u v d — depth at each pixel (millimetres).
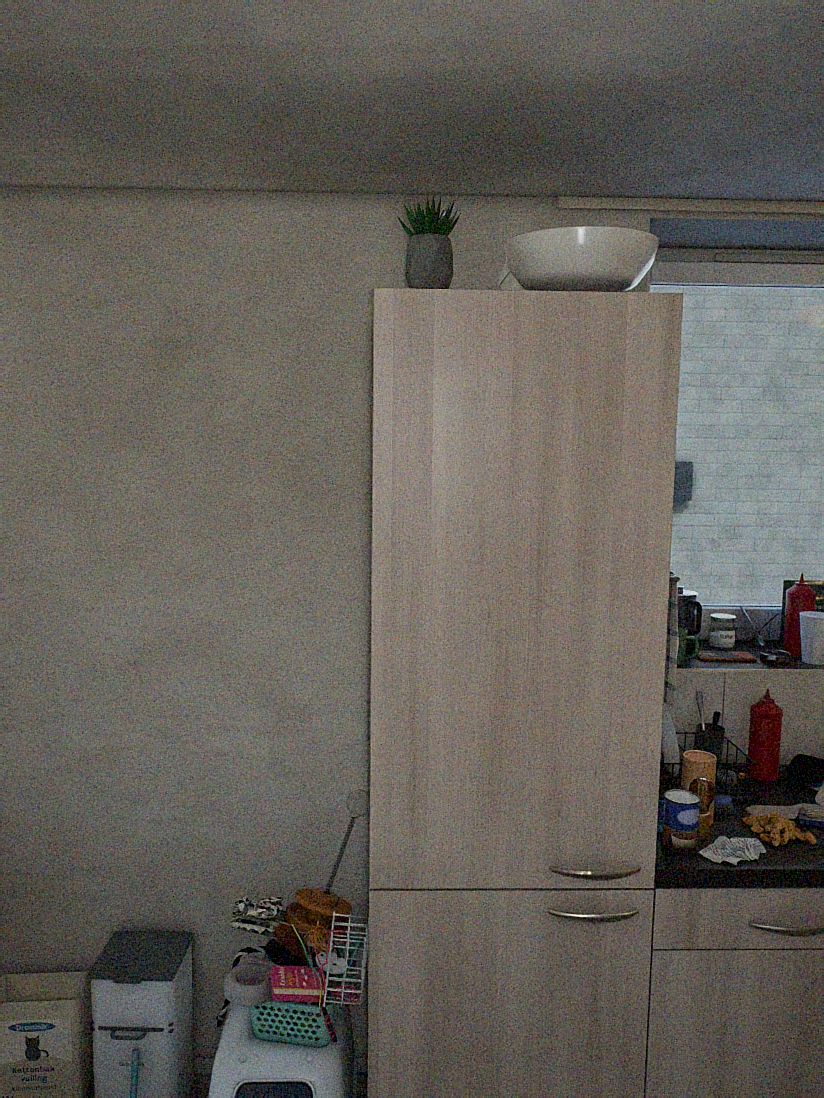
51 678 2336
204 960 2445
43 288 2214
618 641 1758
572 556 1735
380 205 2211
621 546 1735
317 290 2232
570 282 1744
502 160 1928
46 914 2417
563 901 1823
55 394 2246
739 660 2458
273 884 2423
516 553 1731
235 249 2214
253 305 2232
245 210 2204
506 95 1561
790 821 1986
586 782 1793
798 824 2035
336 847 2415
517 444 1705
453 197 2213
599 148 1840
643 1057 1871
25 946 2426
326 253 2222
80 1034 2307
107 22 1302
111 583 2309
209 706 2357
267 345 2245
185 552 2305
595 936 1834
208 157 1933
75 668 2335
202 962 2446
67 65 1457
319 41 1357
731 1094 1887
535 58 1408
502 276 2107
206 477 2282
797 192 2147
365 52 1393
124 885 2412
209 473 2281
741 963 1851
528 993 1846
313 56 1411
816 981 1860
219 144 1845
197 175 2068
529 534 1727
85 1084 2354
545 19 1276
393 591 1734
